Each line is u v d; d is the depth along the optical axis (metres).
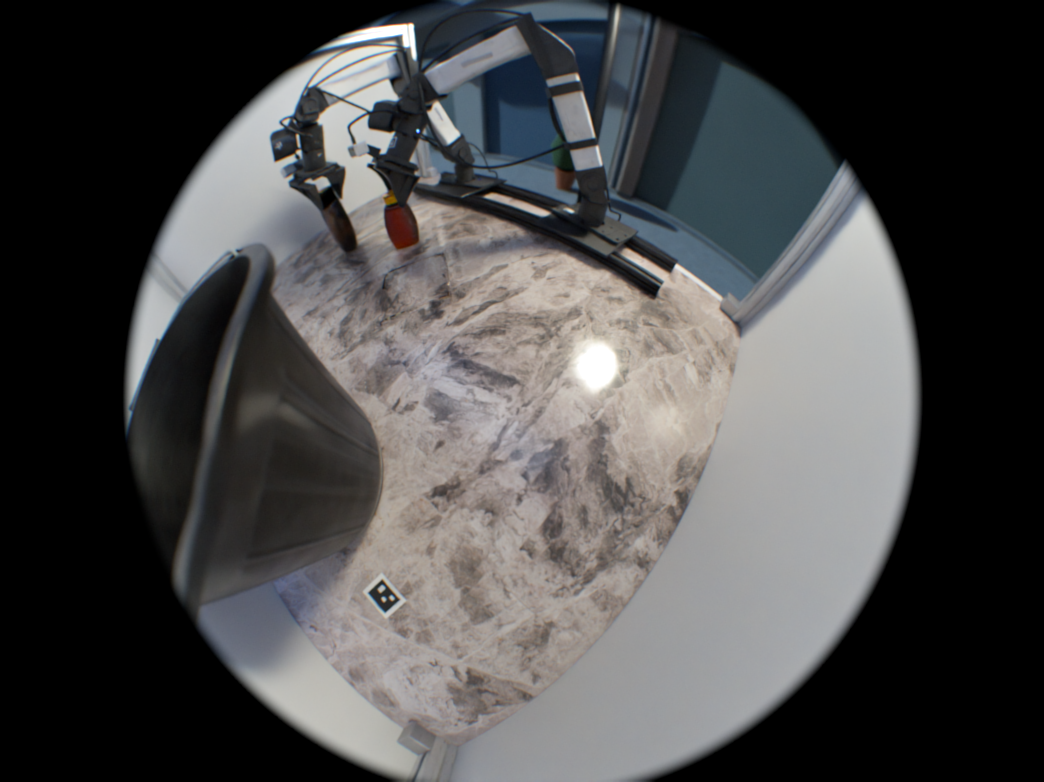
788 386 0.198
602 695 0.121
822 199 0.120
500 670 0.190
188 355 0.108
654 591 0.209
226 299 0.124
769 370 0.257
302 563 0.131
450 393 0.340
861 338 0.085
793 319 0.230
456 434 0.317
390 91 0.343
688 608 0.147
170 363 0.084
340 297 0.423
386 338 0.377
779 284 0.294
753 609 0.087
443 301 0.412
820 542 0.069
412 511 0.273
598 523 0.276
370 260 0.474
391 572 0.238
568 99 0.221
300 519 0.117
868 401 0.068
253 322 0.070
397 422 0.319
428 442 0.311
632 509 0.283
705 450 0.315
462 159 0.492
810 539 0.080
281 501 0.098
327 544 0.161
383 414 0.323
